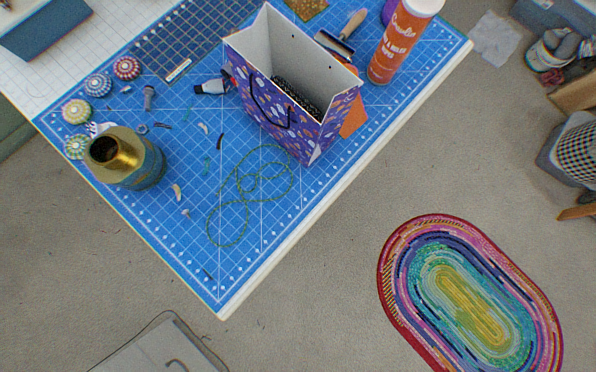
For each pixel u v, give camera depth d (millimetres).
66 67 626
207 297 534
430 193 1537
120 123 600
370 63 607
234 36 394
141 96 615
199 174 583
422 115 1632
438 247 1471
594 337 1411
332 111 429
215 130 604
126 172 486
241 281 542
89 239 1428
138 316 1361
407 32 470
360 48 658
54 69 624
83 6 626
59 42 638
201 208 569
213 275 543
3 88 611
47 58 629
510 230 1509
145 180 527
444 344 1374
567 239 1510
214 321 1368
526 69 1713
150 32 648
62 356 1315
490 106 1659
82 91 612
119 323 1352
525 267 1472
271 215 570
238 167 589
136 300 1376
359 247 1464
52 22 602
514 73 1710
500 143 1612
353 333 1378
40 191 1469
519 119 1648
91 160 458
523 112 1658
